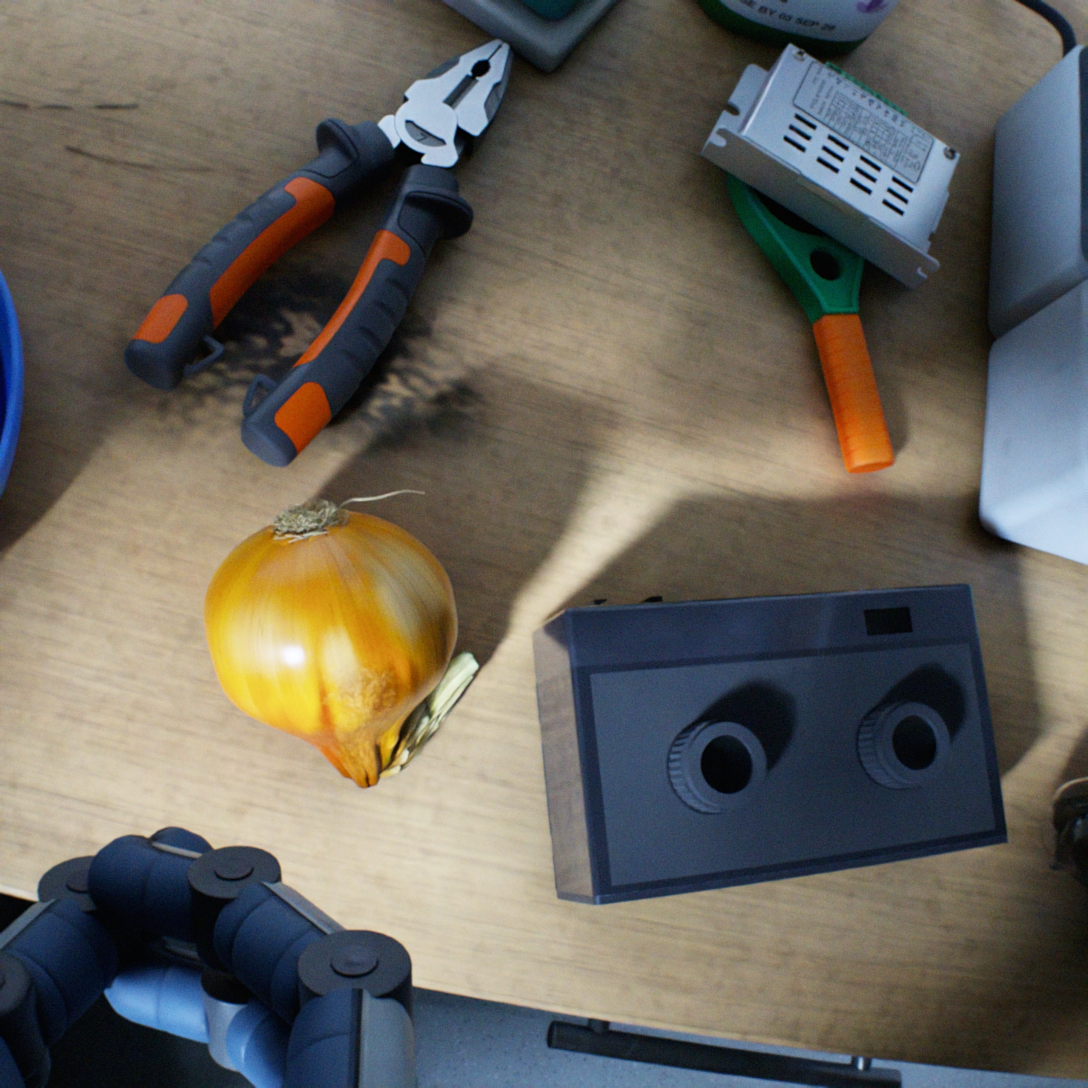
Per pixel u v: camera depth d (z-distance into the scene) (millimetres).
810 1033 394
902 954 410
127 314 396
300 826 369
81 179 403
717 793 346
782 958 399
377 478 404
